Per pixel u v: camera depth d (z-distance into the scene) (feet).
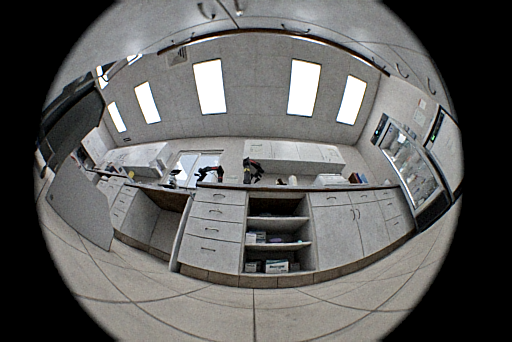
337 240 2.553
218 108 7.896
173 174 5.364
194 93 6.986
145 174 6.794
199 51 4.825
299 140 9.054
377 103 5.020
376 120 5.588
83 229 0.585
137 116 7.931
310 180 6.472
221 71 5.963
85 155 5.121
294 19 0.561
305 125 8.239
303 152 6.441
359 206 3.122
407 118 2.626
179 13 0.305
